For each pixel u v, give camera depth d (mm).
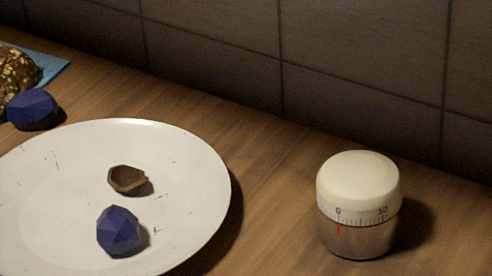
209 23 951
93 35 1047
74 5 1038
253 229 819
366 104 902
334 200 760
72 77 994
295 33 902
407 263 783
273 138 907
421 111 874
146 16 991
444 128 871
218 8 935
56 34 1078
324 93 922
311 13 880
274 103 962
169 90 970
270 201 844
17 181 858
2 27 1069
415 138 894
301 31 897
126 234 783
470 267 777
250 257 796
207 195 830
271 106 966
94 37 1048
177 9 963
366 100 900
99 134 895
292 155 888
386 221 769
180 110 945
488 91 827
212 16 944
